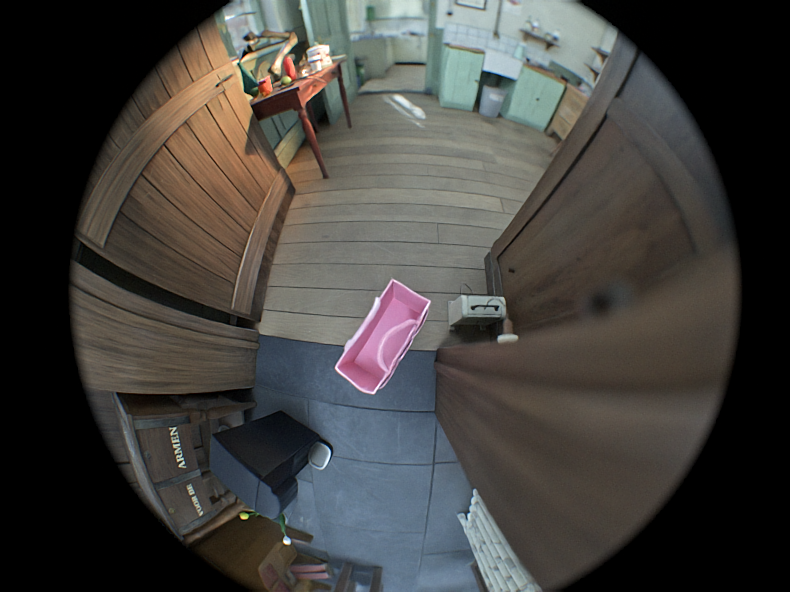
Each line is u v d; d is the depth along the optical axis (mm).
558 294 465
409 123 1532
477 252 1075
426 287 1012
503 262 842
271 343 917
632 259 210
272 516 250
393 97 1815
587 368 109
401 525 590
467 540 513
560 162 376
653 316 53
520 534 81
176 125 178
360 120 1578
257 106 558
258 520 435
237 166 615
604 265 291
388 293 805
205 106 263
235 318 768
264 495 282
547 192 470
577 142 284
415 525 589
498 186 1251
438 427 802
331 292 1005
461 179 1259
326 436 778
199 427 515
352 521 589
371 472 721
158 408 222
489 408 286
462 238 1102
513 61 891
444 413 622
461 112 1669
